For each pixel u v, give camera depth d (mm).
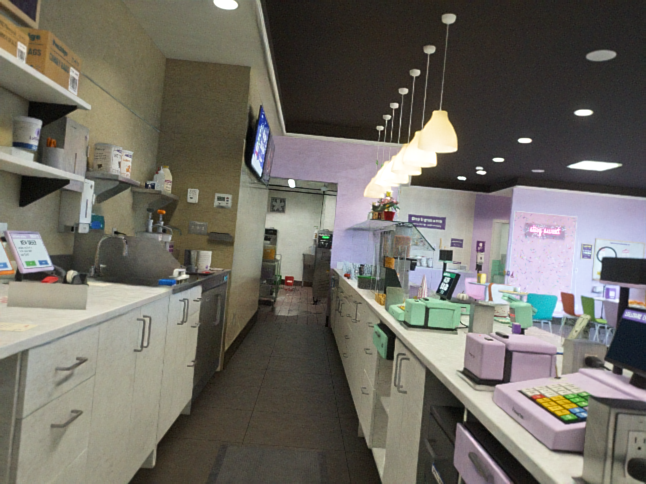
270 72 4844
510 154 8611
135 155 4172
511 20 3836
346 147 7853
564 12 3643
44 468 1480
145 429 2476
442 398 1788
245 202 5285
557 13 3666
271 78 5021
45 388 1443
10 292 1710
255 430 3330
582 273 10994
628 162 8394
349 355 4426
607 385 1114
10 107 2427
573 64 4559
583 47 4190
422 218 12505
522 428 1054
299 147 7831
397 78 5349
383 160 7868
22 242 2290
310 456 2966
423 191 12515
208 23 3885
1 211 2431
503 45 4293
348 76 5427
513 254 10930
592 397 820
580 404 1020
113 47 3544
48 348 1439
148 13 3804
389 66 5023
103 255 3165
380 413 2903
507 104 5891
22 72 2088
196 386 3729
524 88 5300
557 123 6486
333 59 4972
